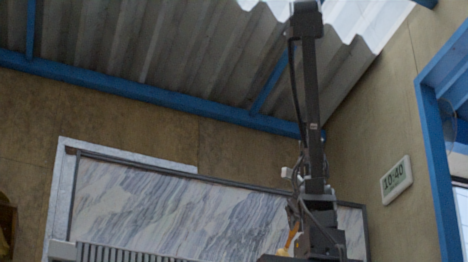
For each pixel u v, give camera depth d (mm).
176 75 3122
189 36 2874
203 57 3136
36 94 2940
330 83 3308
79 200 2291
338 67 3208
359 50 3035
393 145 2766
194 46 2949
